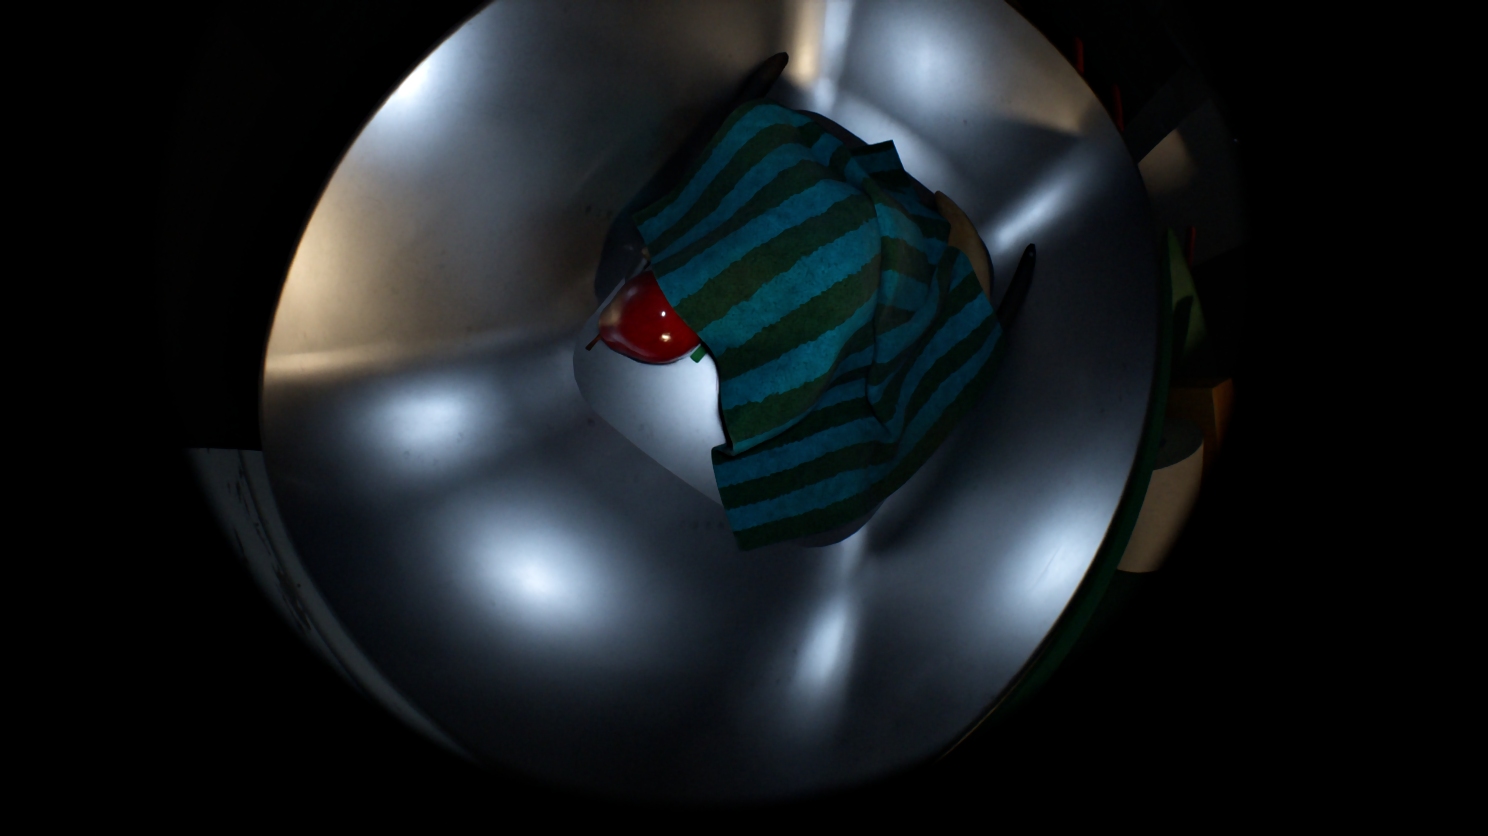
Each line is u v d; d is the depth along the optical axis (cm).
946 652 7.4
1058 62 20.4
